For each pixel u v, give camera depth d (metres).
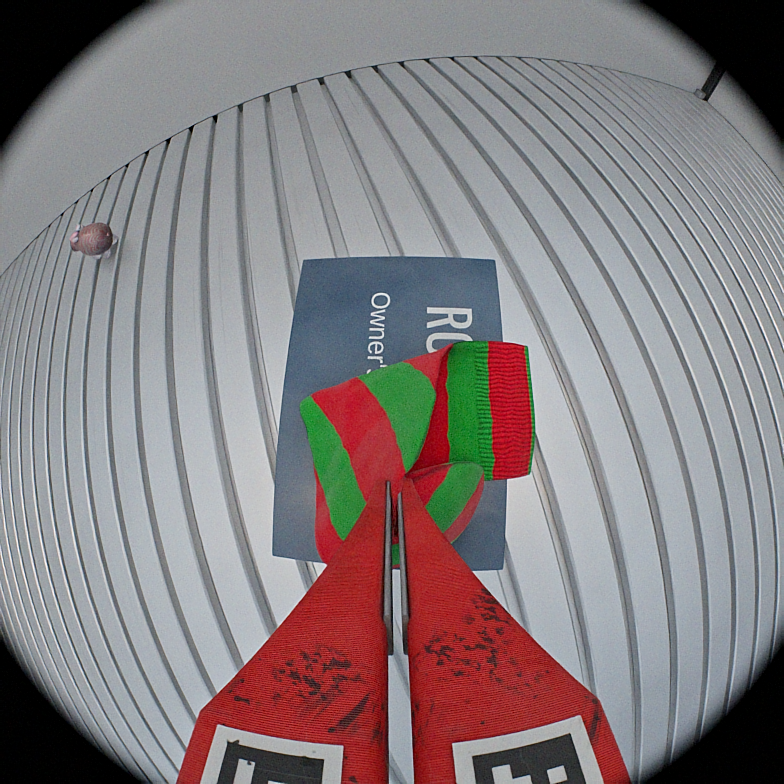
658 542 0.170
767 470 0.162
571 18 0.223
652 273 0.206
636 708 0.134
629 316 0.202
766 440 0.165
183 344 0.215
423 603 0.052
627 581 0.160
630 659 0.151
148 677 0.153
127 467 0.195
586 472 0.177
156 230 0.249
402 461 0.100
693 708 0.114
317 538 0.138
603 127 0.260
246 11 0.177
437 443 0.170
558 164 0.237
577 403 0.190
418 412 0.123
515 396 0.175
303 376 0.186
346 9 0.211
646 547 0.161
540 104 0.265
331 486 0.143
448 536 0.131
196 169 0.268
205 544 0.180
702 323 0.194
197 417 0.201
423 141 0.250
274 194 0.245
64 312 0.240
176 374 0.209
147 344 0.218
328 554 0.129
